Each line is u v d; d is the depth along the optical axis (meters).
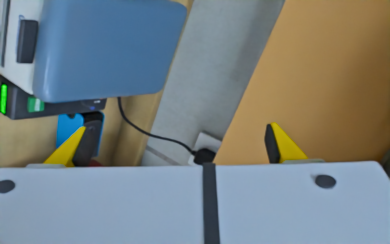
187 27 0.552
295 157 0.136
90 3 0.329
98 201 0.095
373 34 0.271
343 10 0.281
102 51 0.374
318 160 0.130
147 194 0.097
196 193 0.097
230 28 0.503
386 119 0.292
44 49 0.334
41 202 0.095
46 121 0.542
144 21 0.392
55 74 0.350
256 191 0.096
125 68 0.414
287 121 0.335
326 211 0.089
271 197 0.094
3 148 0.511
